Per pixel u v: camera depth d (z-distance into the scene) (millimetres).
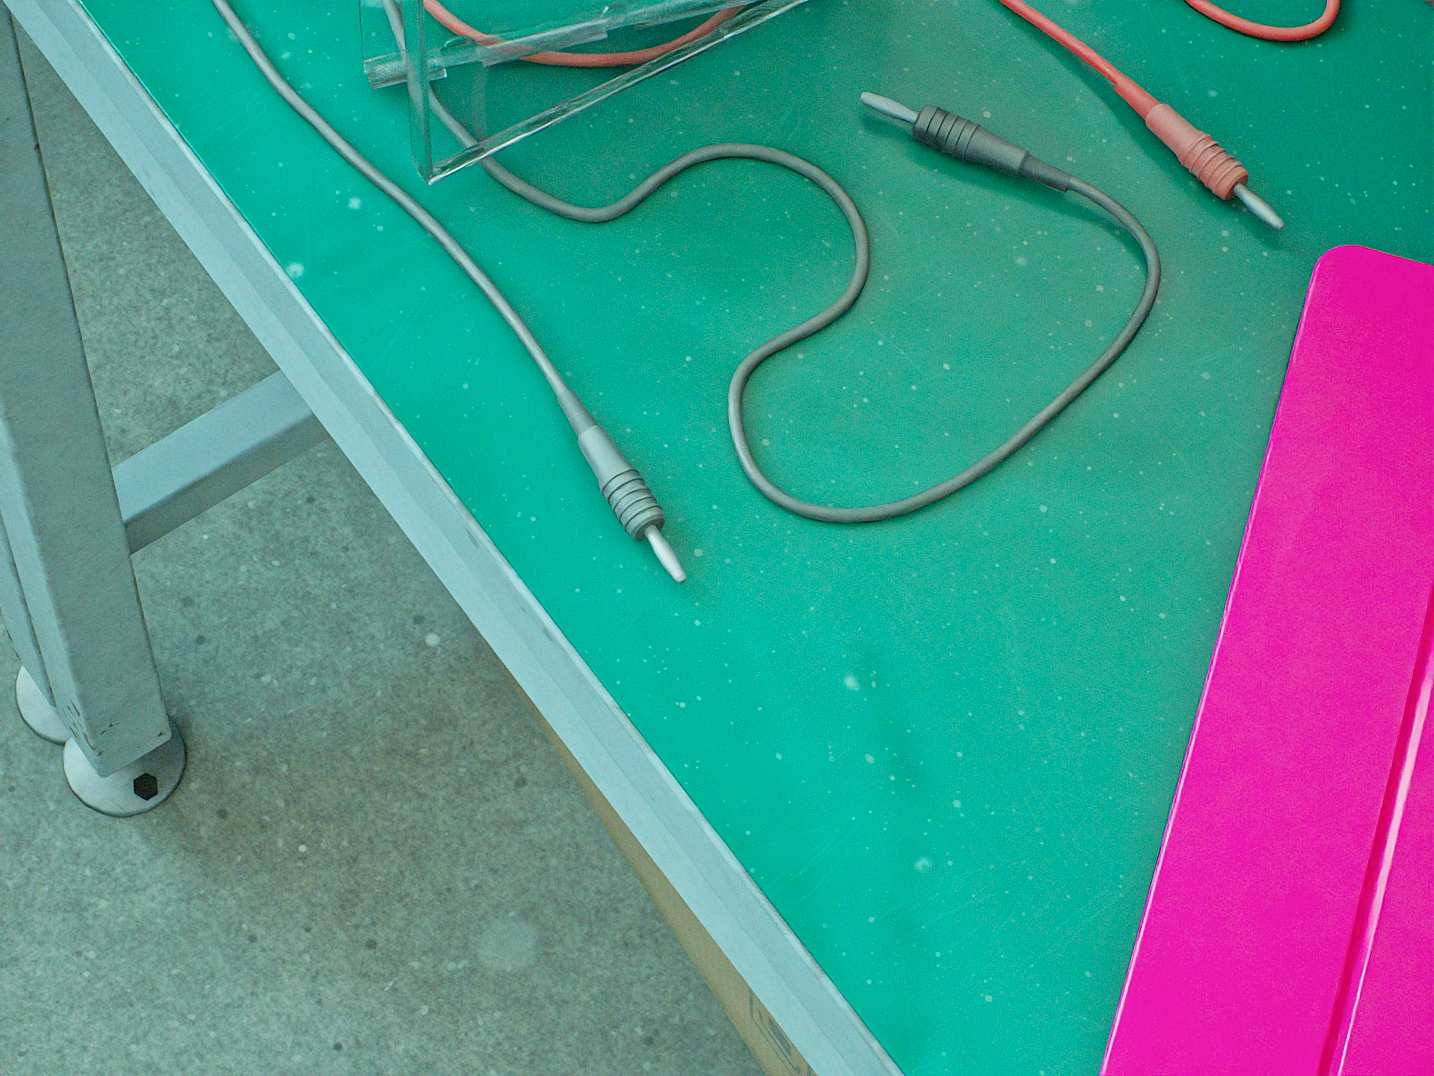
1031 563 850
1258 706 821
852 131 905
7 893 1664
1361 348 867
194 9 918
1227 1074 780
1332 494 848
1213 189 894
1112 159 904
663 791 829
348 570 1747
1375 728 820
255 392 1618
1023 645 839
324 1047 1634
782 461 861
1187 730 830
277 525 1758
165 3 919
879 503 856
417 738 1707
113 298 1816
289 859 1676
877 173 900
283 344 919
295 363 919
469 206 892
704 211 893
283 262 883
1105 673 837
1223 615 833
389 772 1698
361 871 1674
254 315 929
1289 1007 787
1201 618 844
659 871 1605
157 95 905
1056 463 862
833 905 808
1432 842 807
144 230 1835
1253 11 927
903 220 893
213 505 1622
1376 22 926
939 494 854
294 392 1619
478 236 888
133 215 1839
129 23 916
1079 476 861
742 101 909
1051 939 805
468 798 1693
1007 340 878
